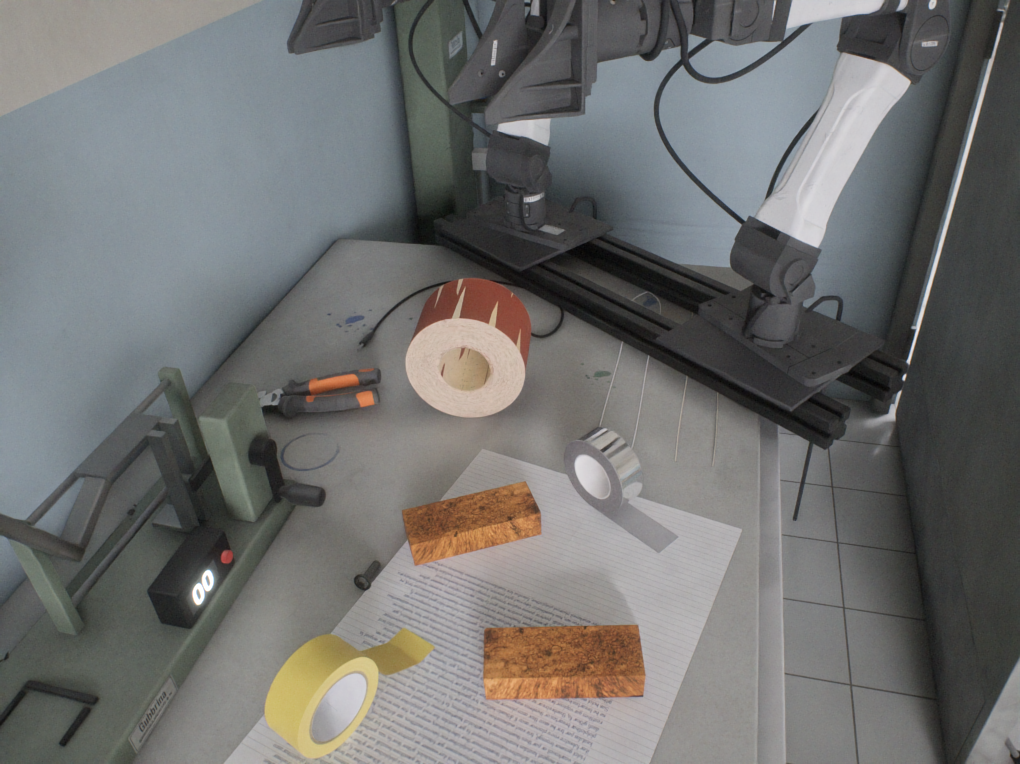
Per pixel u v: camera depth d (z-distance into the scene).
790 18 0.746
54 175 0.800
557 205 1.373
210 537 0.741
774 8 0.726
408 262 1.330
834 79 0.876
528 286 1.225
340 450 0.950
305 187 1.295
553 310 1.185
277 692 0.611
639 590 0.763
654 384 1.027
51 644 0.706
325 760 0.640
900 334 2.219
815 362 0.952
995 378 1.518
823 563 1.930
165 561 0.780
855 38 0.858
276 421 1.001
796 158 0.903
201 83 1.010
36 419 0.810
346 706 0.659
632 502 0.858
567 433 0.956
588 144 2.195
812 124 0.893
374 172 1.549
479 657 0.712
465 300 0.943
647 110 2.105
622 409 0.989
